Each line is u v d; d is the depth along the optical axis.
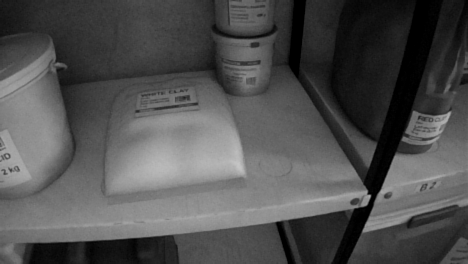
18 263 0.594
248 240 1.044
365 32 0.491
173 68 0.766
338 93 0.618
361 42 0.498
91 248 0.624
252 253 1.004
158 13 0.678
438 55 0.393
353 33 0.519
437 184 0.482
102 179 0.470
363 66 0.501
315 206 0.450
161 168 0.416
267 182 0.470
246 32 0.577
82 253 0.581
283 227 1.100
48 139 0.429
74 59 0.703
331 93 0.676
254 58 0.606
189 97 0.506
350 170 0.489
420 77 0.338
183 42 0.730
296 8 0.682
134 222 0.410
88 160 0.504
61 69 0.484
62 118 0.463
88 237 0.415
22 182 0.415
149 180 0.416
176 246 0.967
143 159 0.415
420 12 0.297
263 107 0.630
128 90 0.559
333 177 0.477
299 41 0.731
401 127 0.381
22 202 0.424
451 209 0.583
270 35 0.592
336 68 0.620
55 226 0.395
